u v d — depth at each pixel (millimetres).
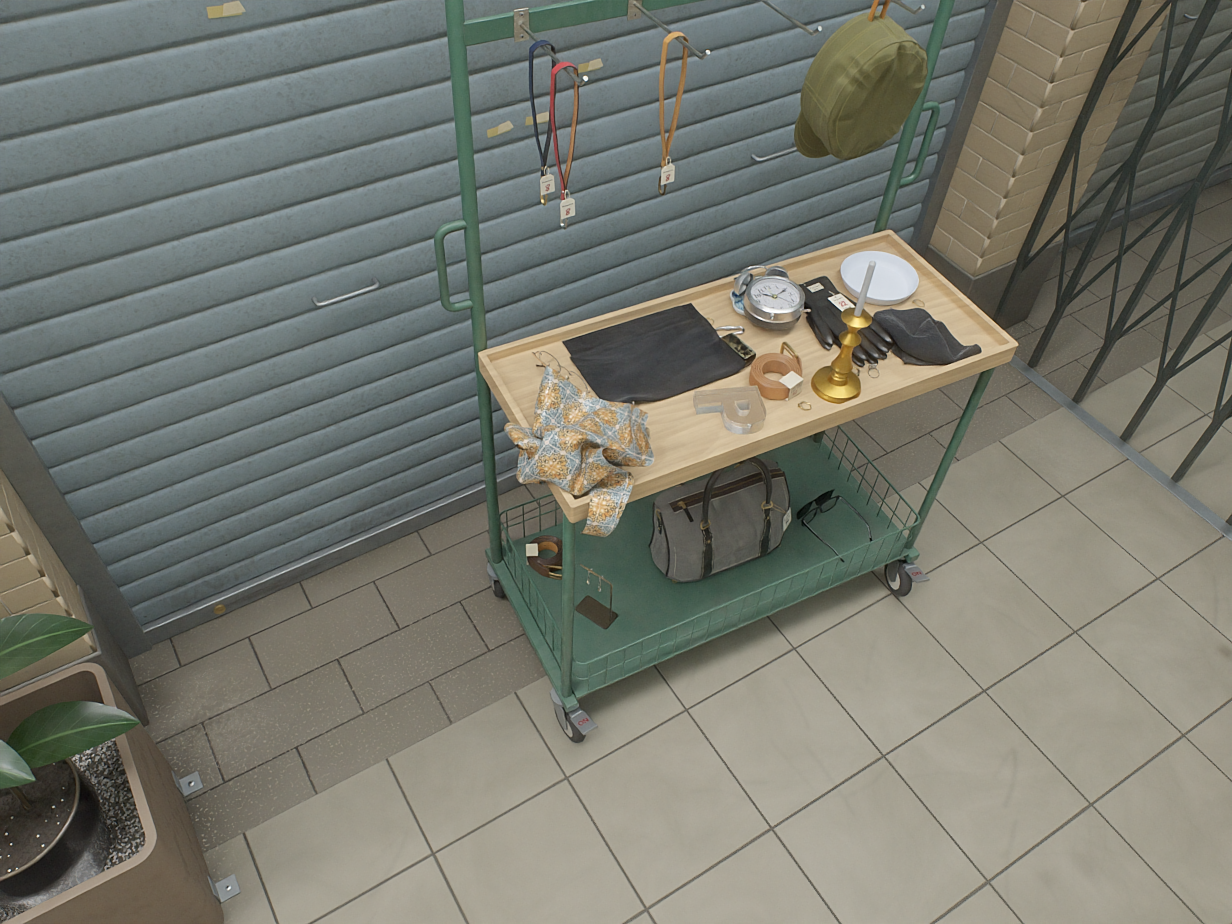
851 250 1986
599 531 1534
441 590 2348
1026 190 2575
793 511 2344
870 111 1518
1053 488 2634
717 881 1928
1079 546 2506
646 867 1940
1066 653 2297
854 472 2643
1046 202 2637
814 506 2356
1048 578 2437
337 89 1589
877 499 2584
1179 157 3367
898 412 2799
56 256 1527
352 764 2057
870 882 1937
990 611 2367
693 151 2110
